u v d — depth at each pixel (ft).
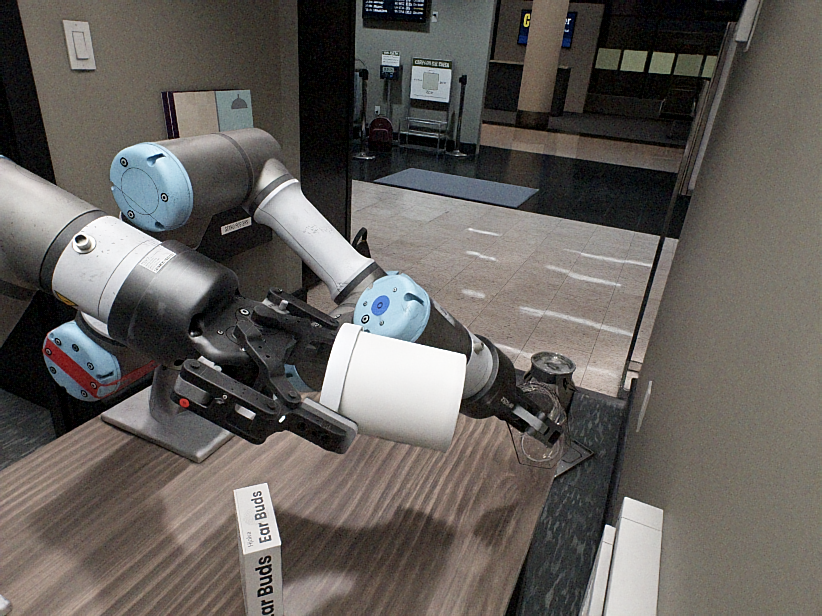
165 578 1.834
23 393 6.605
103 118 5.234
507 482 2.361
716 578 1.243
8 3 4.267
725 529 1.273
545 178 21.063
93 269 1.088
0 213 1.077
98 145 5.253
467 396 1.695
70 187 5.105
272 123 7.406
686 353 2.841
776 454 1.061
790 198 1.504
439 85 24.154
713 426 1.702
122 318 1.085
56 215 1.101
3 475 2.190
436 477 2.355
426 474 2.367
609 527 2.229
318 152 9.326
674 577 1.692
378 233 13.445
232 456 2.378
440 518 2.152
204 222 1.719
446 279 11.095
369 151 23.427
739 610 1.040
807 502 0.861
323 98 9.087
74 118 4.987
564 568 5.030
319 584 1.855
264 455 2.398
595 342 9.112
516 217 15.720
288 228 1.883
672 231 15.604
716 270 2.560
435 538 2.063
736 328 1.751
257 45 6.814
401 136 25.877
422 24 23.687
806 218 1.294
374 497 2.225
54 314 5.253
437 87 24.222
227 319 1.183
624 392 7.577
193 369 0.996
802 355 1.064
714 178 3.942
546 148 27.958
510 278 11.422
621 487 4.935
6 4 4.257
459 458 2.475
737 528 1.184
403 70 24.756
